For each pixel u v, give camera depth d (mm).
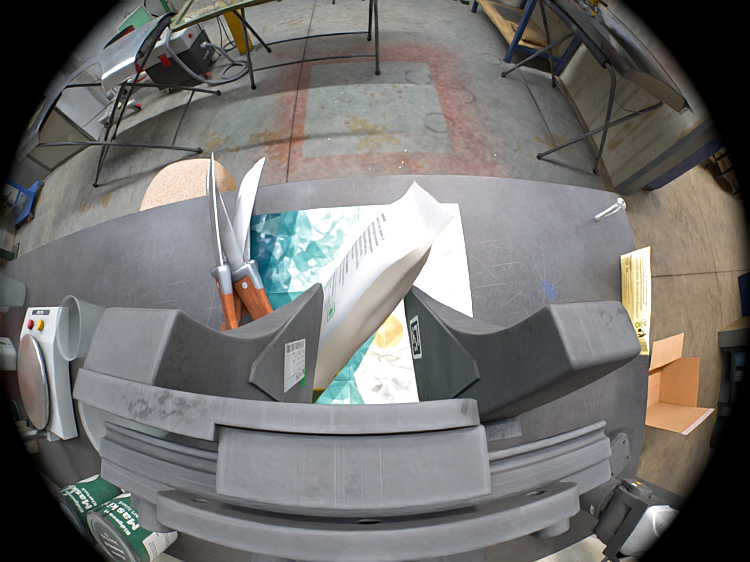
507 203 338
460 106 1428
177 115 1457
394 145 1365
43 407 212
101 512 147
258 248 326
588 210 339
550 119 1437
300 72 1493
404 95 1439
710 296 1214
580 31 641
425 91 1448
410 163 1344
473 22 1665
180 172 942
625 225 337
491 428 69
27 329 259
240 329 74
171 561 222
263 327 78
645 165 1015
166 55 1120
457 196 339
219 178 967
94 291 317
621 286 318
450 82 1471
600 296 316
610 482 215
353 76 1474
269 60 1533
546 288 318
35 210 1388
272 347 70
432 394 96
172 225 334
